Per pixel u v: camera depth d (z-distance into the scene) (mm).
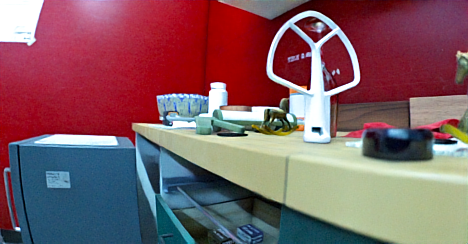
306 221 156
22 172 495
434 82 395
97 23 1215
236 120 494
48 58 1044
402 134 102
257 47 1080
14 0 853
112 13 1267
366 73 581
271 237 732
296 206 137
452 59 345
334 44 685
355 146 189
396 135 104
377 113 530
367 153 124
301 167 136
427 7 386
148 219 1239
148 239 1226
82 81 1178
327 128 255
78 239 582
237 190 846
